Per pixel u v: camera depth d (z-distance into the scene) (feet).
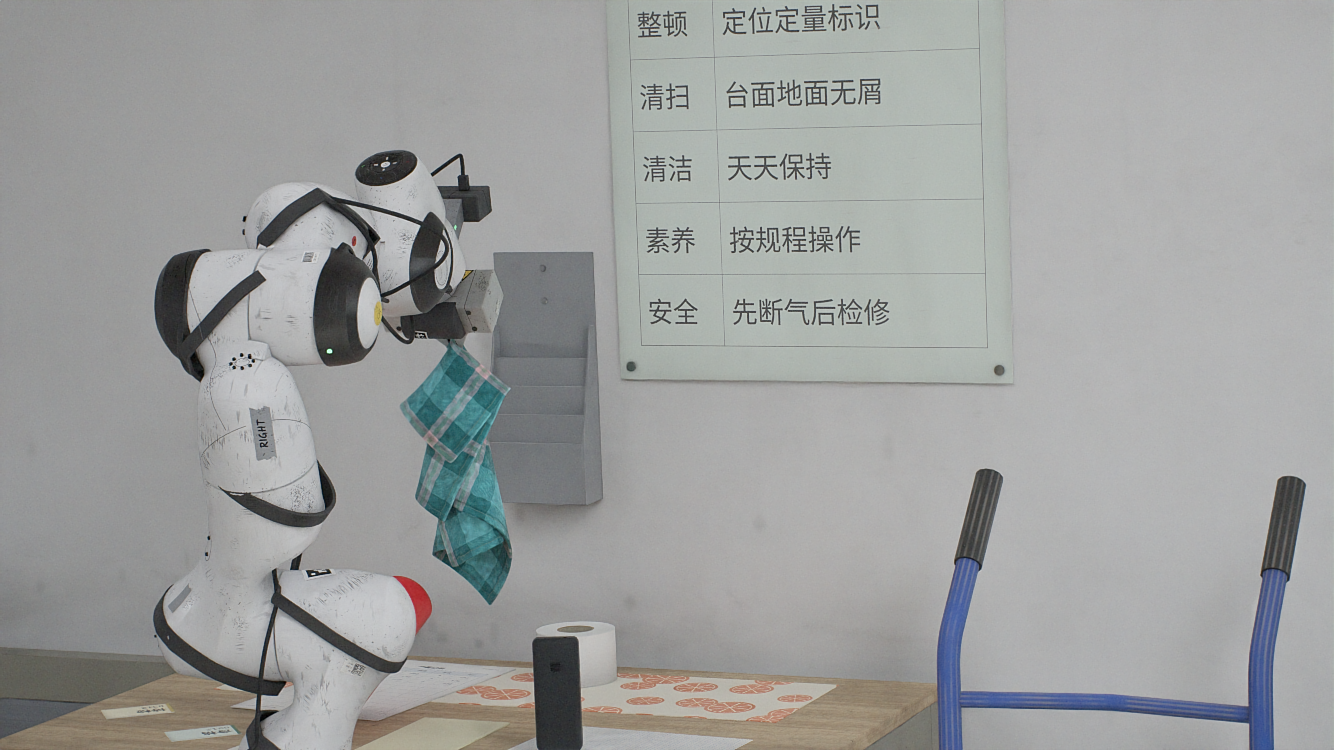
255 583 9.840
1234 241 11.436
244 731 11.619
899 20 11.831
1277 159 11.337
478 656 12.906
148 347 13.376
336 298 9.595
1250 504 11.527
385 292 10.869
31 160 13.503
